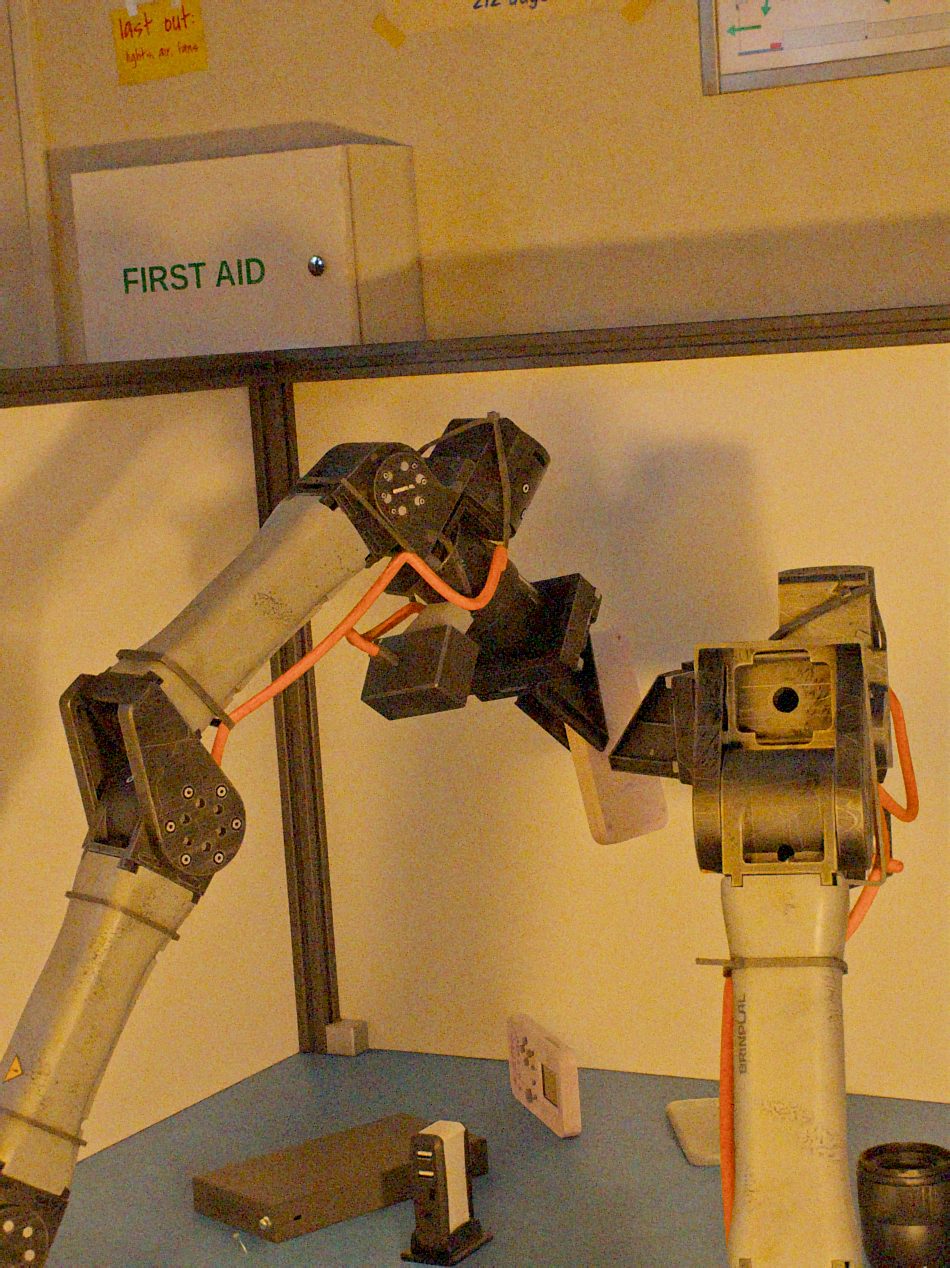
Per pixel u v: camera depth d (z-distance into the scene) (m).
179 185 2.737
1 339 3.063
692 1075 2.290
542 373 2.271
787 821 1.334
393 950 2.426
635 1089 2.268
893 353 2.113
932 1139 2.088
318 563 1.650
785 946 1.323
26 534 2.121
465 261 2.742
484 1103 2.257
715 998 2.269
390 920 2.423
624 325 2.660
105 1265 1.932
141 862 1.582
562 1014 2.346
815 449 2.156
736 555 2.203
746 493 2.191
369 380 2.358
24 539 2.119
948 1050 2.170
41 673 2.136
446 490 1.695
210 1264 1.917
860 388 2.130
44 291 3.004
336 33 2.784
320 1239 1.952
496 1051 2.385
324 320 2.670
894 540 2.133
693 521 2.219
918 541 2.123
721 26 2.562
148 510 2.259
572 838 2.317
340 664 2.413
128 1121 2.236
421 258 2.768
